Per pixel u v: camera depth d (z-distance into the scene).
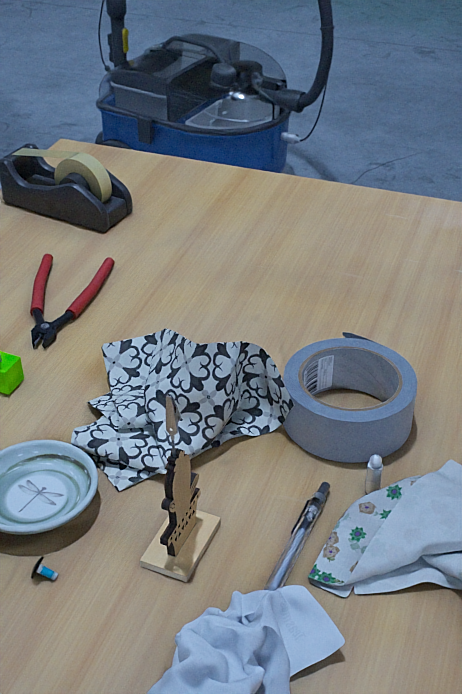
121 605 0.644
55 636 0.624
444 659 0.609
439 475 0.729
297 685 0.594
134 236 1.043
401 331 0.898
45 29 3.859
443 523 0.666
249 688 0.542
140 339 0.833
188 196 1.118
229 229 1.055
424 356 0.866
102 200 1.050
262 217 1.076
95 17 3.980
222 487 0.733
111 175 1.066
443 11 4.027
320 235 1.043
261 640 0.574
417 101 3.246
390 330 0.899
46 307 0.932
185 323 0.909
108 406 0.788
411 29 3.844
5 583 0.659
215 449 0.767
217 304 0.935
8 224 1.065
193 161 1.193
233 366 0.748
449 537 0.660
